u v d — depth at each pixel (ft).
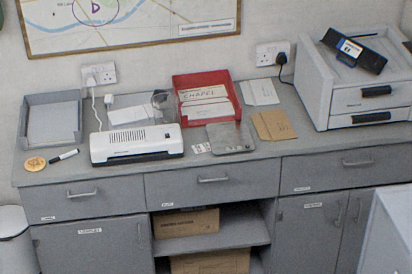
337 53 8.036
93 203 8.312
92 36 8.561
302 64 8.366
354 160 8.139
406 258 4.604
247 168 8.099
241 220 9.558
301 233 8.979
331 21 8.724
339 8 8.602
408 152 8.114
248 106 8.691
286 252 9.225
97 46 8.666
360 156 8.101
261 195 8.432
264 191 8.388
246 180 8.235
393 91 7.710
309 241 9.103
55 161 8.095
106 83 8.982
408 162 8.228
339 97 7.712
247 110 8.620
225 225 9.508
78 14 8.336
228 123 8.321
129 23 8.473
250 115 8.491
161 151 7.888
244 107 8.682
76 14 8.334
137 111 8.747
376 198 5.055
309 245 9.160
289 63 9.121
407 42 7.946
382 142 7.912
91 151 7.766
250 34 8.768
